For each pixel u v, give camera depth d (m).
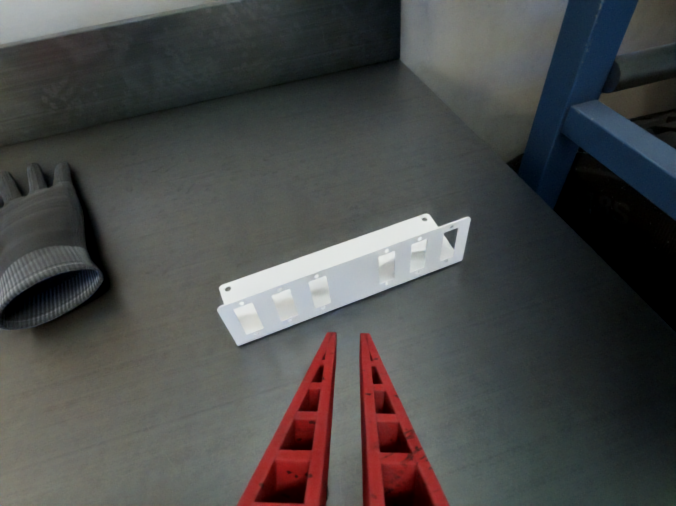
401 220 0.318
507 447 0.201
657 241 0.376
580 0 0.327
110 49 0.421
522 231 0.299
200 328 0.265
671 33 0.662
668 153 0.314
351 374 0.234
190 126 0.450
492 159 0.361
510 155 0.757
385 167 0.367
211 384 0.238
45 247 0.280
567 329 0.241
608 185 0.418
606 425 0.203
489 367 0.230
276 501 0.093
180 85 0.467
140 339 0.263
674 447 0.193
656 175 0.309
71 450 0.218
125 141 0.441
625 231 0.409
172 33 0.428
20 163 0.430
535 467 0.193
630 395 0.212
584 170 0.447
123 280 0.300
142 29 0.417
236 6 0.427
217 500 0.196
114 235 0.336
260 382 0.236
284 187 0.360
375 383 0.135
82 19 0.423
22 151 0.447
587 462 0.193
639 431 0.200
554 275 0.269
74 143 0.448
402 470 0.090
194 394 0.234
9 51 0.397
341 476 0.198
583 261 0.275
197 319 0.270
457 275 0.276
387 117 0.426
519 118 0.699
